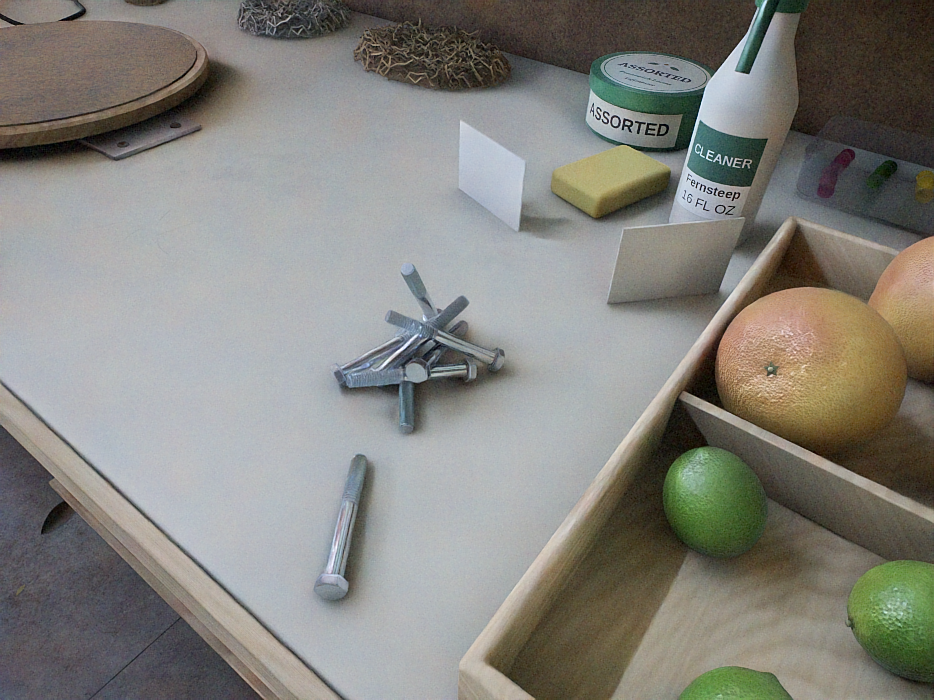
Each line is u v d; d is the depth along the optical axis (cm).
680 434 36.1
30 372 41.0
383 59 82.1
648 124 65.2
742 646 28.8
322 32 91.8
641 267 46.1
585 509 28.8
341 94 76.5
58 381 40.5
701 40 73.0
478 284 49.3
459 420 39.0
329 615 29.9
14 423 38.0
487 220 56.3
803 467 32.2
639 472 35.6
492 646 24.2
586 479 36.0
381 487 35.3
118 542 104.2
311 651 28.7
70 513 132.7
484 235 54.4
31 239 52.1
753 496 29.4
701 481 29.6
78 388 40.1
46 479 138.8
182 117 69.1
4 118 61.7
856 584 28.6
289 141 66.7
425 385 41.1
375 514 34.0
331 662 28.4
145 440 37.2
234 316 45.7
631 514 33.7
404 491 35.1
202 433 37.7
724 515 29.1
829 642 29.0
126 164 62.0
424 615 30.0
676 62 70.2
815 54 67.0
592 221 56.6
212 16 97.9
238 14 94.6
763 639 29.0
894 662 26.3
